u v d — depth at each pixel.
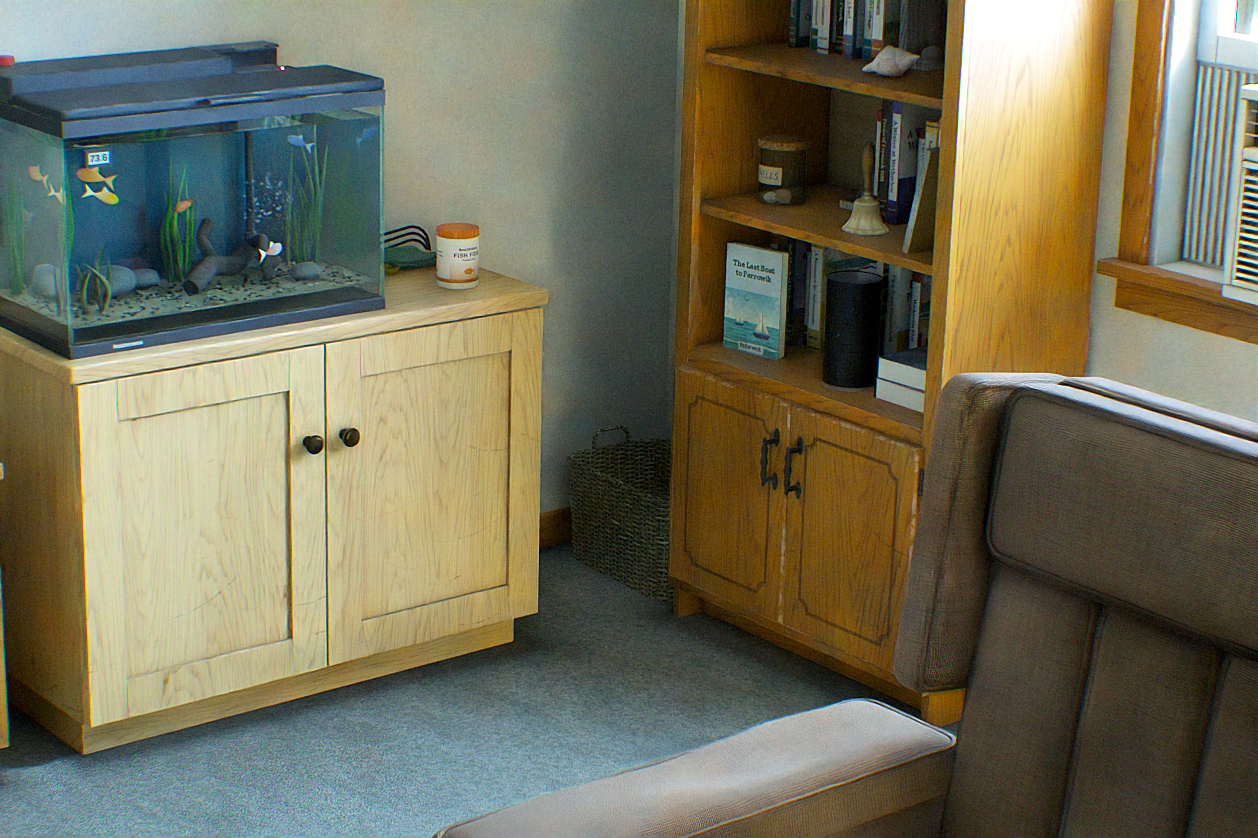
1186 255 4.418
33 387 4.190
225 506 4.308
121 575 4.201
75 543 4.160
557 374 5.296
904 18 4.530
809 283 4.811
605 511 5.175
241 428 4.291
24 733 4.384
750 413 4.672
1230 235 4.147
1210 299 4.251
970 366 4.336
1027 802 2.766
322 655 4.504
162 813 4.098
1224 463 2.554
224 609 4.357
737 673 4.731
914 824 2.895
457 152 4.998
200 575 4.309
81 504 4.123
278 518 4.383
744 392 4.676
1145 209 4.369
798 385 4.607
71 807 4.109
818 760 2.822
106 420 4.113
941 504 2.793
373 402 4.452
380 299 4.446
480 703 4.565
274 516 4.377
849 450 4.483
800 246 4.822
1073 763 2.744
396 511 4.542
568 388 5.324
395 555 4.564
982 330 4.333
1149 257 4.397
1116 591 2.645
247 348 4.249
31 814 4.080
